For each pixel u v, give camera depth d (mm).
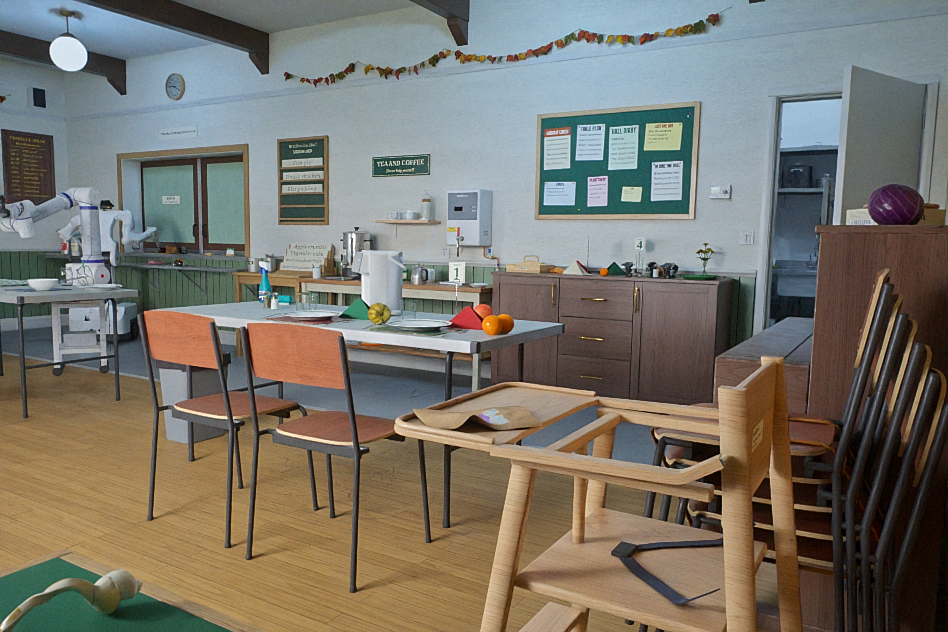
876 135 3907
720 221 4800
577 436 1232
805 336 2571
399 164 6091
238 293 6571
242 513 2863
